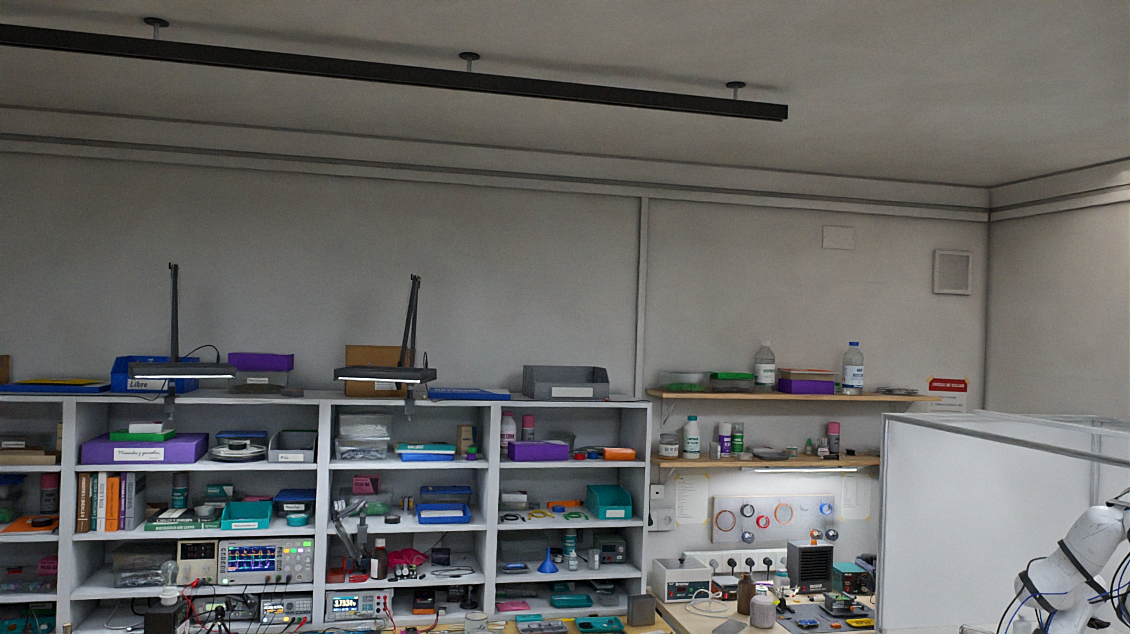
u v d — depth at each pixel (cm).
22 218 293.6
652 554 349.7
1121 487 294.2
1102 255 325.8
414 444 306.5
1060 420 299.5
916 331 378.2
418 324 326.1
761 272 360.0
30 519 277.6
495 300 333.1
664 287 349.7
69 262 297.2
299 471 313.8
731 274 356.8
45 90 263.8
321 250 317.3
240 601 263.2
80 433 269.3
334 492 316.9
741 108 230.3
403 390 299.1
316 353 317.2
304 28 198.6
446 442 321.5
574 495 338.9
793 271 363.6
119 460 268.9
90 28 203.8
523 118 279.2
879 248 373.4
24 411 292.1
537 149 327.8
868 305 372.3
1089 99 235.2
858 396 346.9
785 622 304.4
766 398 337.1
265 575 279.7
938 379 381.0
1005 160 319.5
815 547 339.3
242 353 294.6
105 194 299.7
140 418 300.8
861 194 369.0
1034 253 359.6
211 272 308.2
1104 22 178.1
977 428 294.2
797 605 323.7
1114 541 211.7
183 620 262.2
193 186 306.5
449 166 327.1
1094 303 328.7
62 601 263.9
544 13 183.8
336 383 319.1
